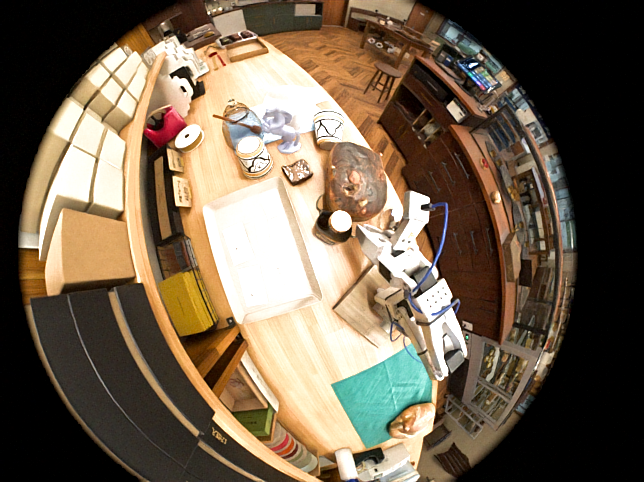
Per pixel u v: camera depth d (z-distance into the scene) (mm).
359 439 353
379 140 1267
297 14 890
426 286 172
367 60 1338
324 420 359
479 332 725
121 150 95
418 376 364
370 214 306
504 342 454
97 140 55
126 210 103
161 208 367
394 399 361
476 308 769
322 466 335
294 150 379
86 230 55
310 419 359
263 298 369
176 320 287
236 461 69
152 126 312
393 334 371
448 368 129
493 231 538
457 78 357
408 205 182
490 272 614
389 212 382
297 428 357
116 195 90
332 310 373
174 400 69
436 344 147
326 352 369
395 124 1075
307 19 1029
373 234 247
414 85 618
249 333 370
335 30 1406
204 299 324
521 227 471
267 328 371
